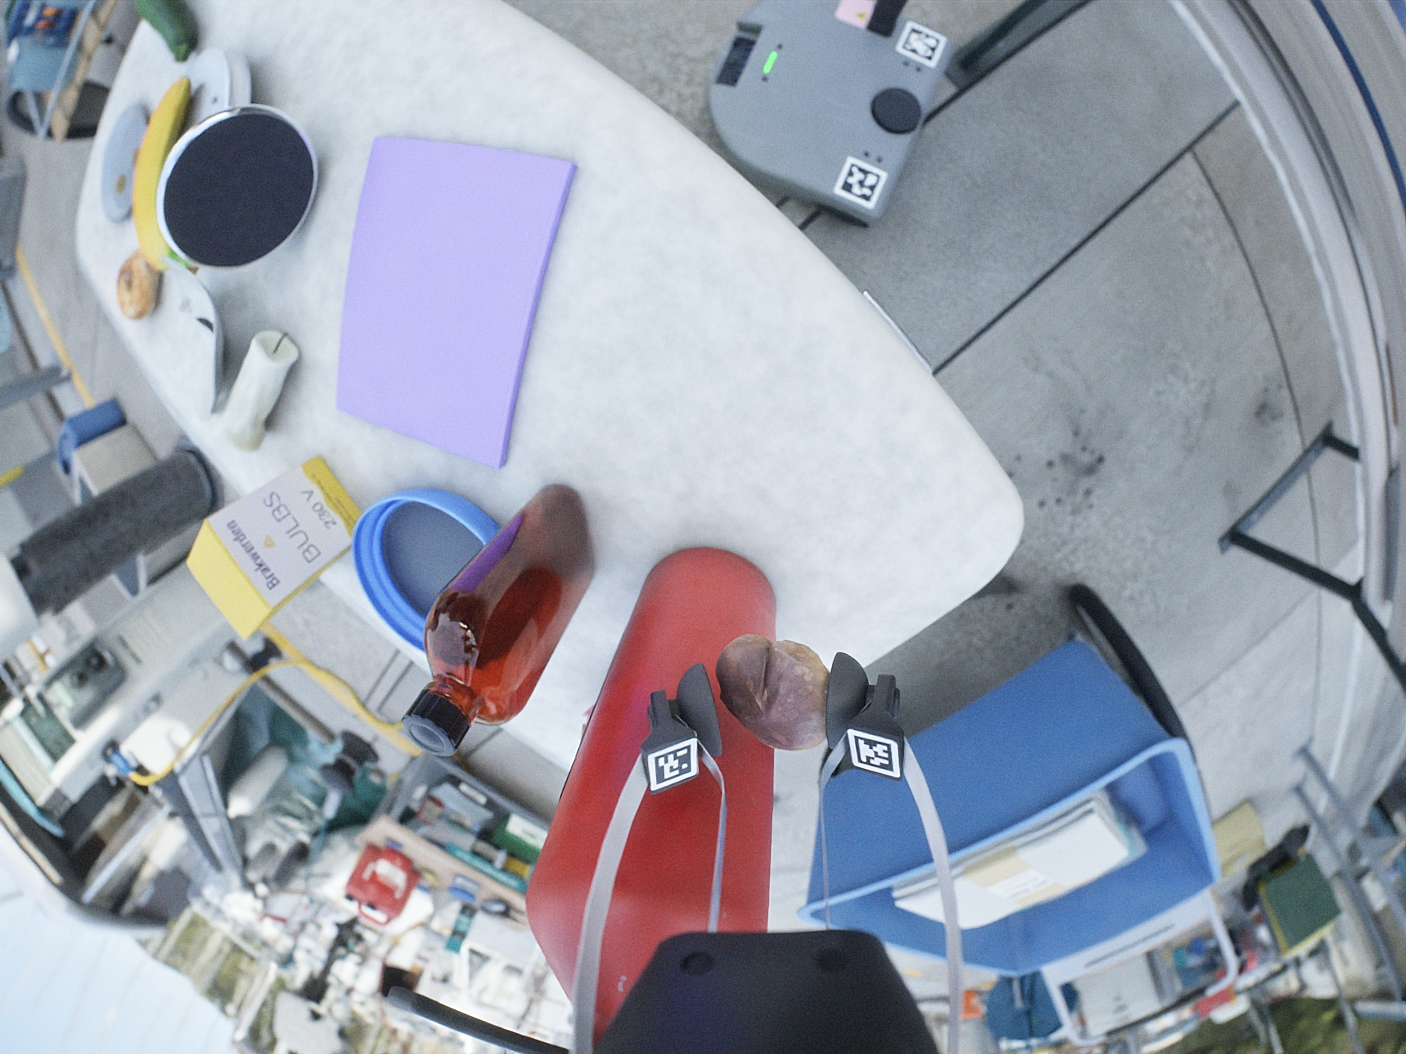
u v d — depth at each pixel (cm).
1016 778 58.1
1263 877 195.9
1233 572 96.6
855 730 15.6
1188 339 74.9
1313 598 95.7
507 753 156.2
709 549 38.1
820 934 7.7
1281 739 127.1
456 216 28.4
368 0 20.4
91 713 70.9
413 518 40.7
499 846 162.5
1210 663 111.1
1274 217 56.4
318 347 34.5
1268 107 23.1
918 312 83.1
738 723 24.5
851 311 30.9
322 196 28.5
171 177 16.6
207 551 28.3
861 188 61.7
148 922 209.1
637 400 34.4
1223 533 92.4
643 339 32.5
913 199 73.9
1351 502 79.4
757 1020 5.6
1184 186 60.7
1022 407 88.1
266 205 24.7
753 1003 6.0
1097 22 48.8
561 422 35.7
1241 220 59.8
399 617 44.6
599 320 32.1
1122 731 49.6
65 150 59.2
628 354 33.0
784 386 32.9
